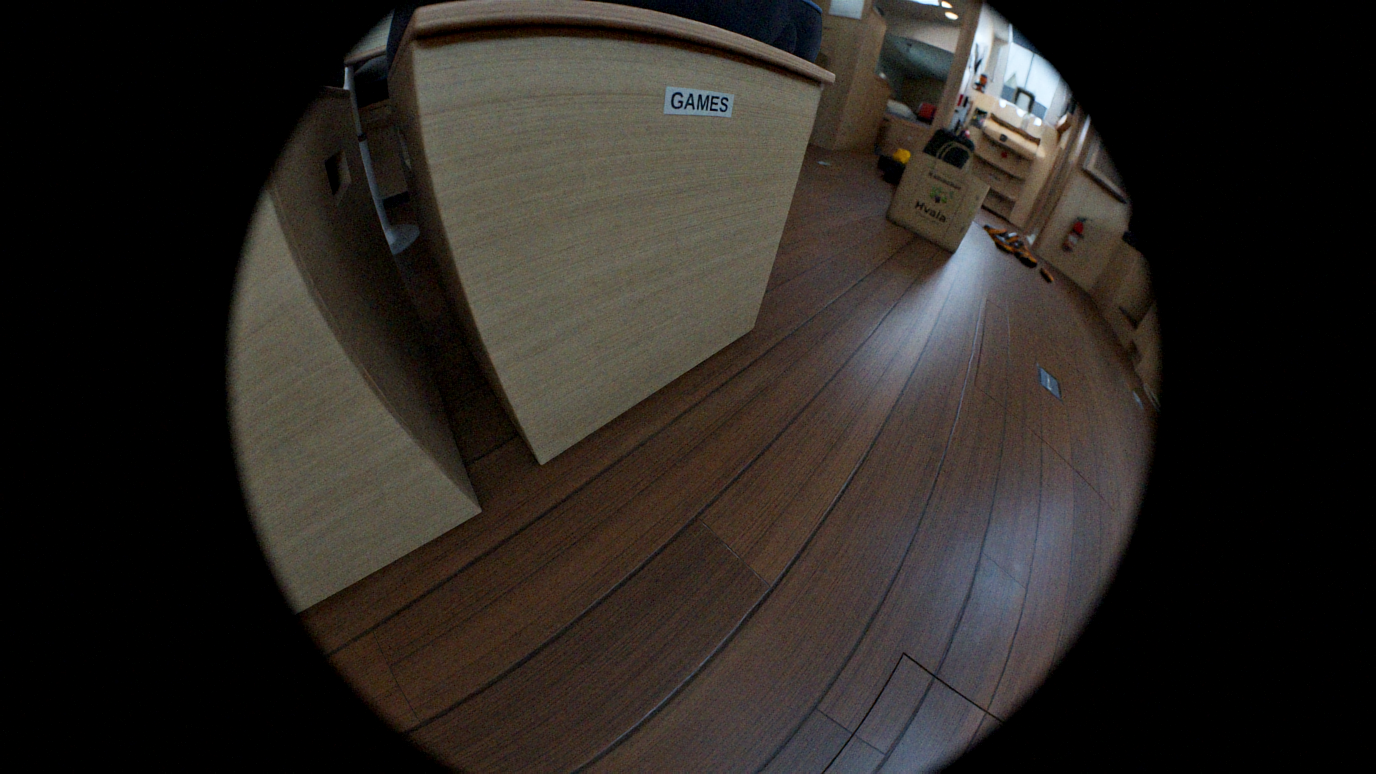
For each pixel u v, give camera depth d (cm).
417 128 10.5
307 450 12.0
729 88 20.3
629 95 16.0
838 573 28.4
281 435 10.3
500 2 7.7
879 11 214.0
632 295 27.2
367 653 15.7
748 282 40.9
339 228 14.8
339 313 12.5
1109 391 61.6
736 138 24.2
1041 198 198.4
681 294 32.2
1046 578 26.3
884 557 29.7
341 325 12.4
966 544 30.6
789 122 27.2
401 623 19.0
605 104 15.5
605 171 18.4
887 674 21.3
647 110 17.5
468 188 13.3
